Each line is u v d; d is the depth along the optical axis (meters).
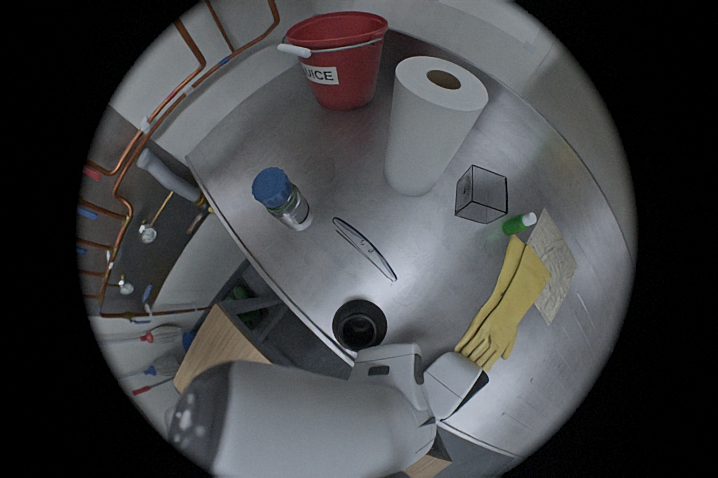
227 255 1.008
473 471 0.731
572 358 0.262
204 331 0.427
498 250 0.349
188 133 0.412
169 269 0.651
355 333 0.321
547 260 0.333
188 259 0.743
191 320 1.036
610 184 0.173
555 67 0.140
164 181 0.384
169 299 0.741
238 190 0.406
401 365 0.147
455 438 0.900
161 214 0.487
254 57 0.392
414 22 0.268
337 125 0.428
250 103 0.473
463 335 0.318
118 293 0.399
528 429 0.224
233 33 0.277
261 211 0.391
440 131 0.193
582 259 0.323
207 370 0.060
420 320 0.331
